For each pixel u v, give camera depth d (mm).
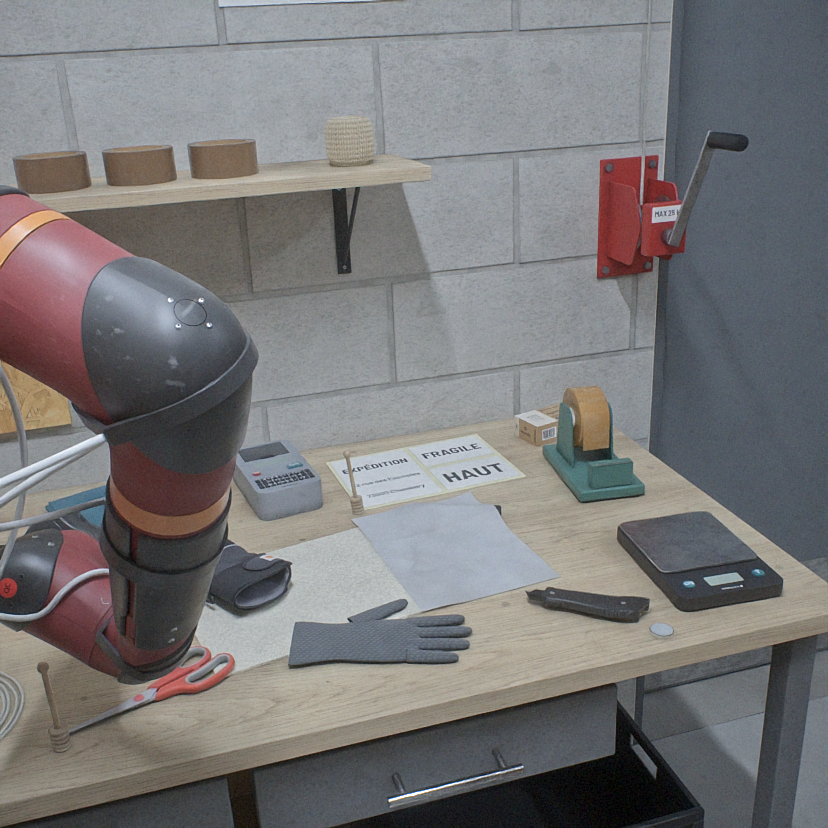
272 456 1609
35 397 1575
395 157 1556
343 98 1564
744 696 2423
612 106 1700
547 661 1127
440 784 1099
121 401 570
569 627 1190
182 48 1471
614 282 1826
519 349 1818
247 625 1222
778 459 2295
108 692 1112
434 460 1683
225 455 628
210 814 1067
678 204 1638
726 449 2239
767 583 1222
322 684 1106
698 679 2478
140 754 1010
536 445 1722
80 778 980
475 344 1788
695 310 2080
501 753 1159
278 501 1494
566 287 1800
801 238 2093
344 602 1261
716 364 2146
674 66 1705
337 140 1449
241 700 1086
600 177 1735
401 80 1579
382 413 1783
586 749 1197
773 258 2090
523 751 1168
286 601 1270
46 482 1647
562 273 1788
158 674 857
